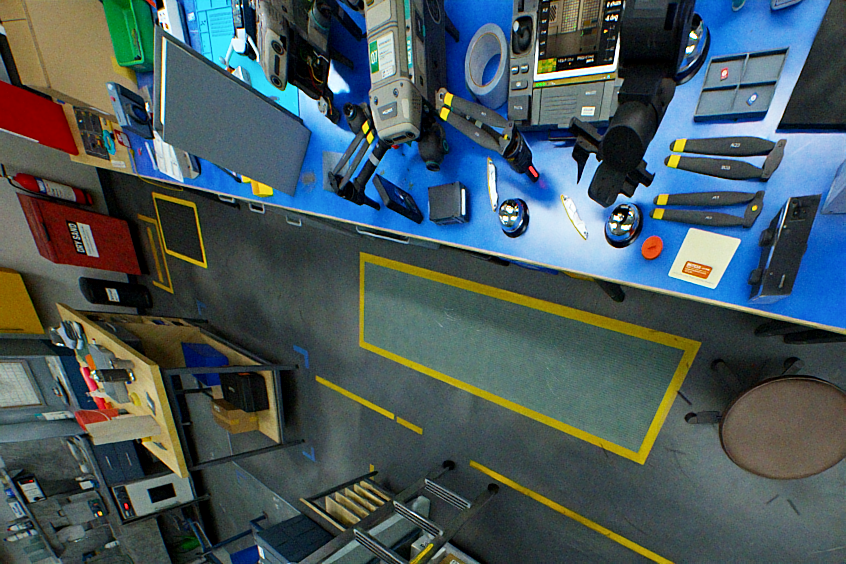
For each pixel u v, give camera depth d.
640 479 1.517
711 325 1.207
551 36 0.530
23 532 3.493
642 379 1.377
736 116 0.496
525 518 1.927
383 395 2.202
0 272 2.736
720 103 0.499
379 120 0.604
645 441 1.449
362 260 1.926
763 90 0.474
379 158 0.734
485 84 0.653
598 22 0.496
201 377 2.753
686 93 0.518
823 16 0.433
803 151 0.478
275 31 0.602
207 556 3.331
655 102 0.360
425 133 0.666
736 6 0.462
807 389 0.776
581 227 0.643
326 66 0.713
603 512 1.663
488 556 2.186
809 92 0.451
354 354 2.218
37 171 2.837
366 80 0.774
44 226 2.712
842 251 0.489
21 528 3.465
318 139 0.894
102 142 1.483
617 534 1.663
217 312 2.944
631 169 0.406
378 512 1.584
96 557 4.176
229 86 0.735
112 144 1.430
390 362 2.074
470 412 1.884
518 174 0.675
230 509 4.394
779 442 0.839
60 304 2.318
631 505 1.578
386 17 0.535
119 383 2.091
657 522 1.540
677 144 0.539
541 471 1.770
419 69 0.573
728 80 0.488
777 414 0.821
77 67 1.104
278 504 3.583
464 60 0.658
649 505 1.534
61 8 1.041
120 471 3.652
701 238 0.563
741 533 1.376
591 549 1.768
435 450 2.121
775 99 0.475
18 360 3.033
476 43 0.600
